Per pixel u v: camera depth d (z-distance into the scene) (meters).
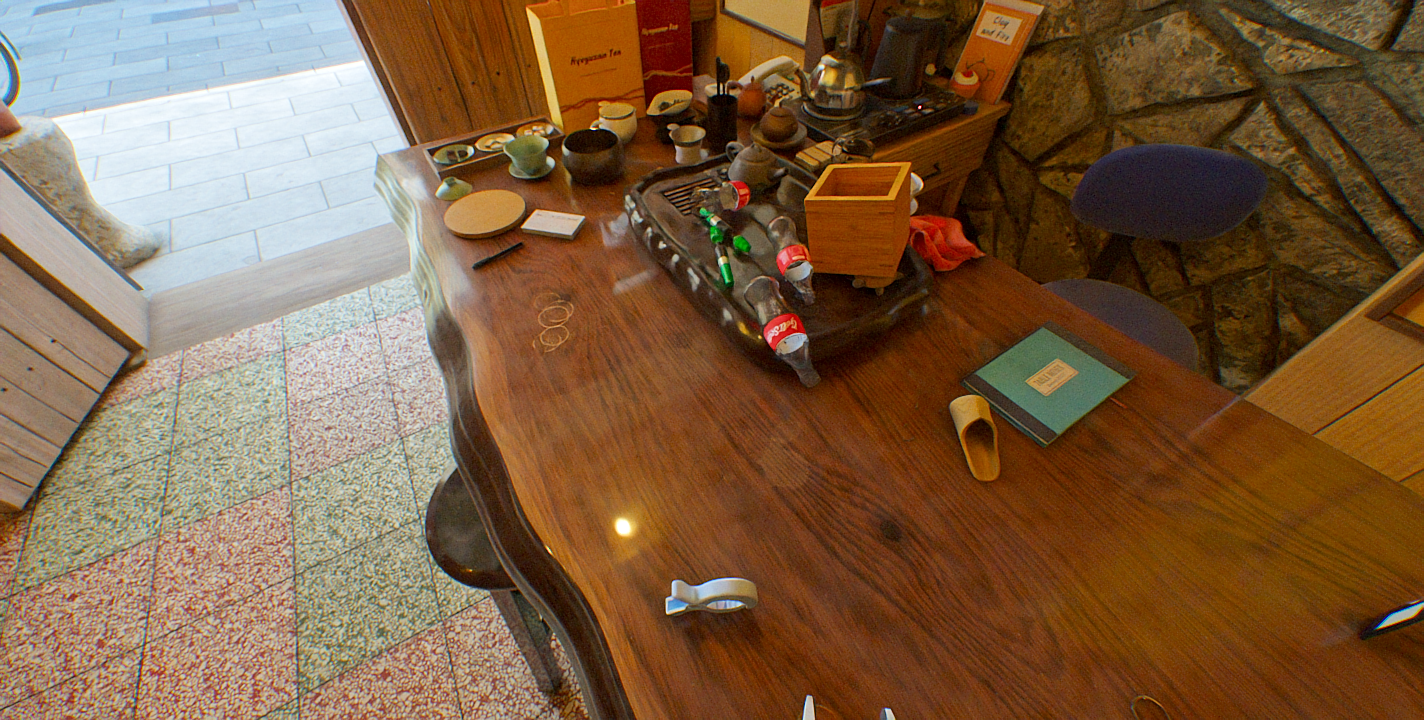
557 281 0.925
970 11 1.446
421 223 1.053
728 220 0.960
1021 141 1.469
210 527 1.443
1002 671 0.521
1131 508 0.629
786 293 0.828
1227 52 1.095
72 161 1.998
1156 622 0.549
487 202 1.072
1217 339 1.325
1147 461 0.670
